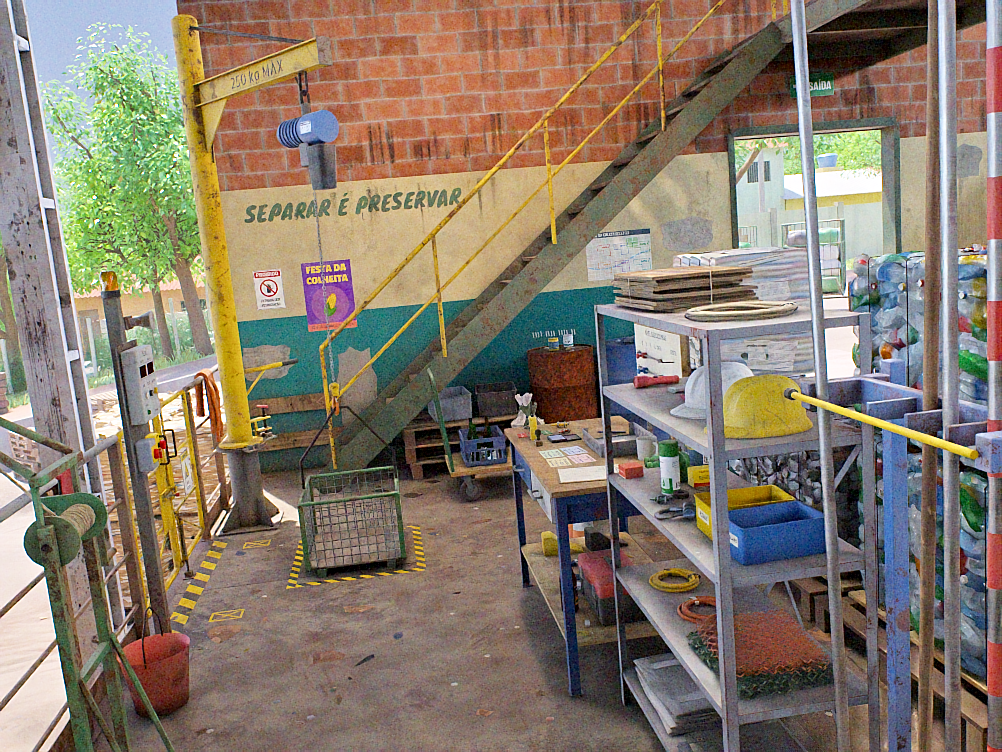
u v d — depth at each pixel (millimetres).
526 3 7412
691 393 2544
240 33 5218
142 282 25277
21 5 7551
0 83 7278
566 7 7462
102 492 8227
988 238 1415
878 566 3613
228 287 5853
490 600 4458
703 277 2629
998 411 1447
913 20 6765
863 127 7942
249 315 7451
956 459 1582
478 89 7459
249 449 5843
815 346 1940
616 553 3284
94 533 3003
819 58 7821
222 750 3283
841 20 6688
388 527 5608
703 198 7843
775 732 2742
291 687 3727
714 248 7922
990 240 1412
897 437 2014
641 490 2980
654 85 7656
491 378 7811
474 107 7475
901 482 2032
